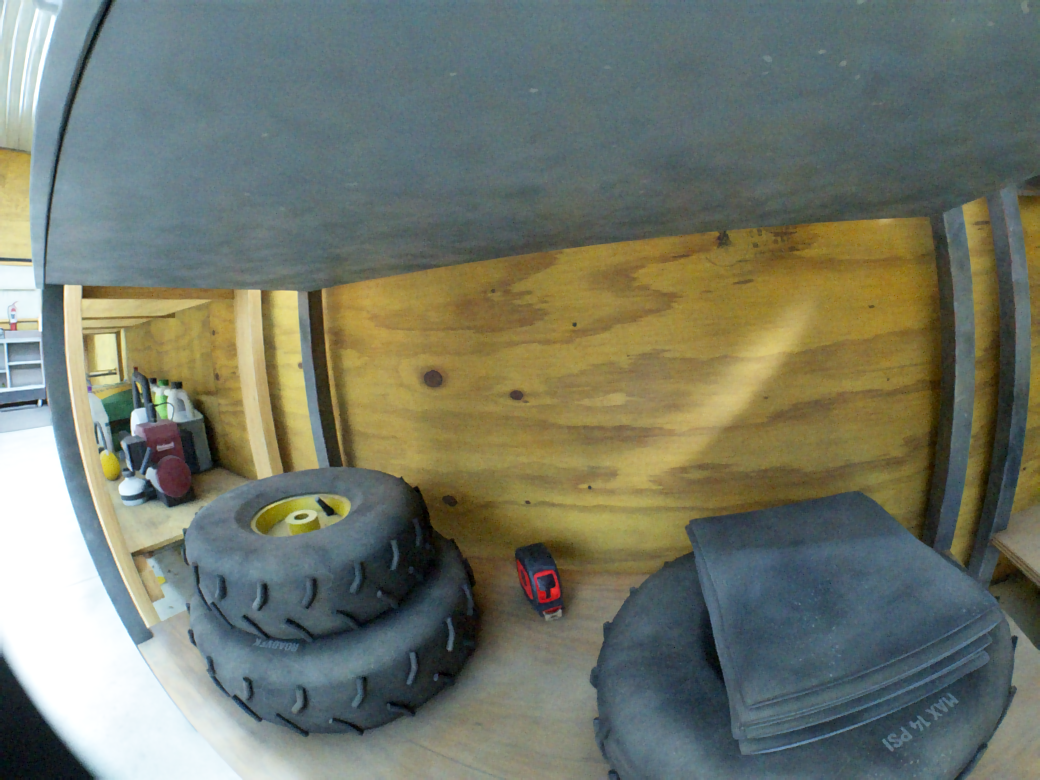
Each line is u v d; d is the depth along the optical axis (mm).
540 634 415
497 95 135
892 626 149
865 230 497
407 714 241
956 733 72
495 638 404
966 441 390
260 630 212
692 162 224
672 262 569
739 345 547
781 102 148
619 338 590
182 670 177
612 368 592
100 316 623
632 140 189
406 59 103
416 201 246
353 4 73
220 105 91
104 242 150
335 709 199
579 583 530
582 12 94
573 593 505
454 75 117
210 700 160
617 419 591
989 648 117
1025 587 334
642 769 138
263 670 187
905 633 139
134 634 167
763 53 113
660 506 575
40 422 1087
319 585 255
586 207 312
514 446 634
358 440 726
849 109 148
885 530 255
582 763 212
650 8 93
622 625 279
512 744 235
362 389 718
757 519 328
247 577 222
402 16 83
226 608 208
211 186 146
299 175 167
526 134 172
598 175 238
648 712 177
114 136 71
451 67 112
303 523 357
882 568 207
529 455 627
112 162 83
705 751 136
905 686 118
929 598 156
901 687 118
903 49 96
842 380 508
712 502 555
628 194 284
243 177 149
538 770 203
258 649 206
